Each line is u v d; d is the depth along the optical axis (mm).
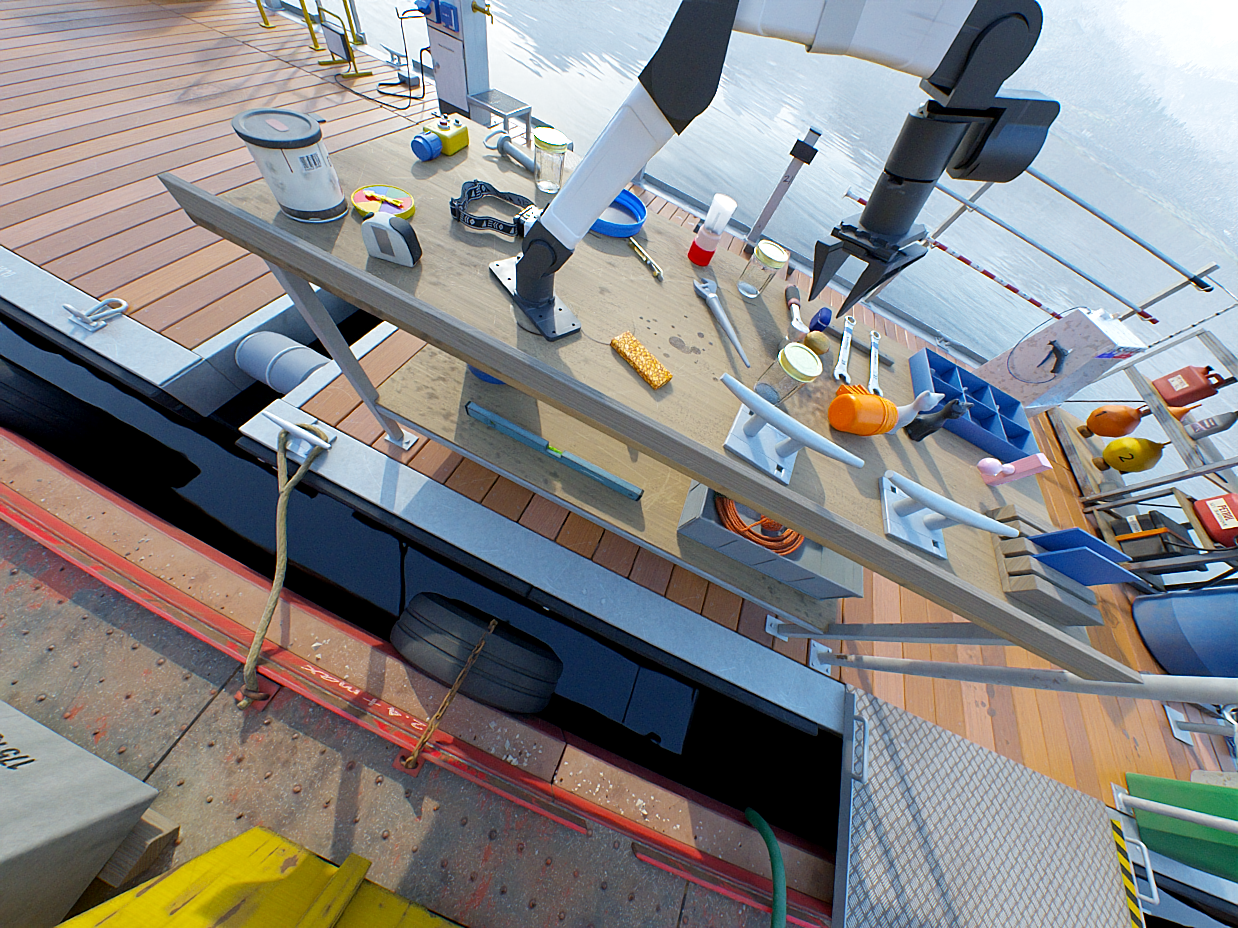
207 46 2088
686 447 462
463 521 1114
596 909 765
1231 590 1497
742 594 1011
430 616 1015
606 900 777
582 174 392
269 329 1292
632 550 1218
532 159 825
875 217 373
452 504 1131
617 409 458
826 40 269
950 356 2647
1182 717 1500
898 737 1131
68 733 672
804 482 547
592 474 1012
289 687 782
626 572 1175
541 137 684
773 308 779
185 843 650
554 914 744
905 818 1014
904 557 465
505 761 928
